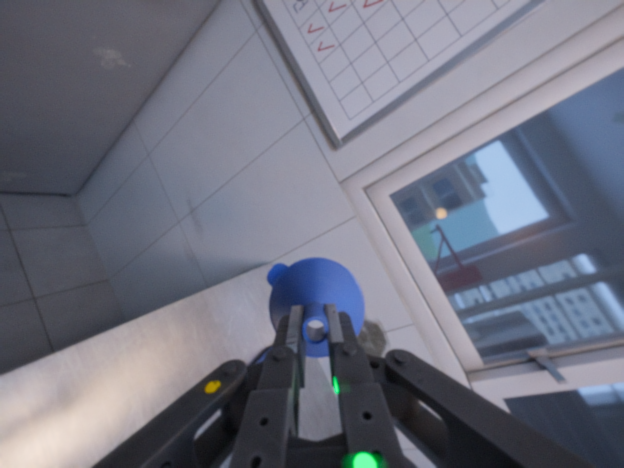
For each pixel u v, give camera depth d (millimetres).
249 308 544
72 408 262
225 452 77
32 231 959
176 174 832
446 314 583
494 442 55
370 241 576
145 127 875
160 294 943
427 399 69
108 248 1068
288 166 645
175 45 709
